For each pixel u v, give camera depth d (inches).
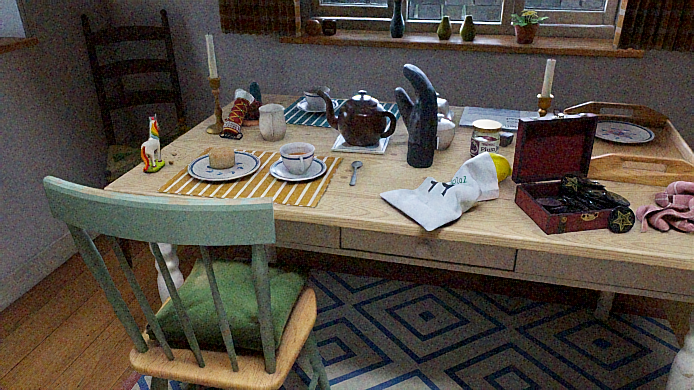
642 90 80.65
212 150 53.41
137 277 88.21
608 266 43.57
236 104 63.35
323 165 53.35
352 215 45.58
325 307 80.47
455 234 43.46
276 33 87.11
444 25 84.95
